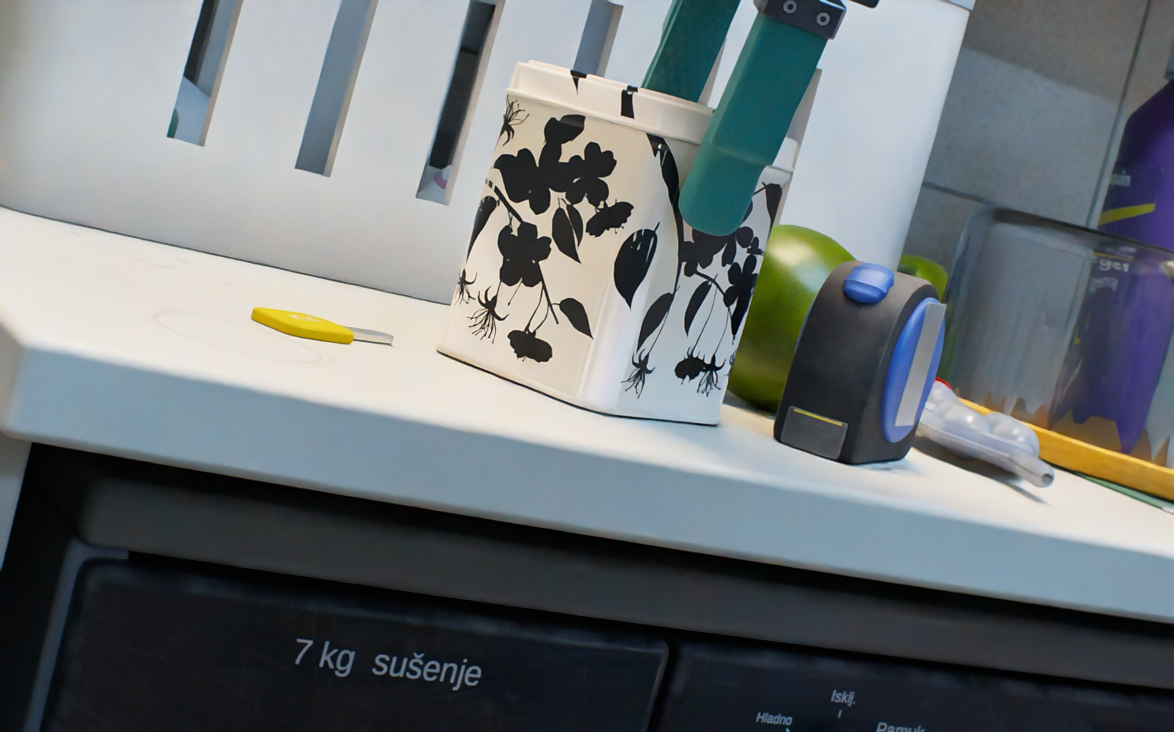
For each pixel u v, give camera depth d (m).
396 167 0.834
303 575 0.640
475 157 0.850
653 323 0.665
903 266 1.218
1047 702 0.796
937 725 0.771
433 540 0.658
